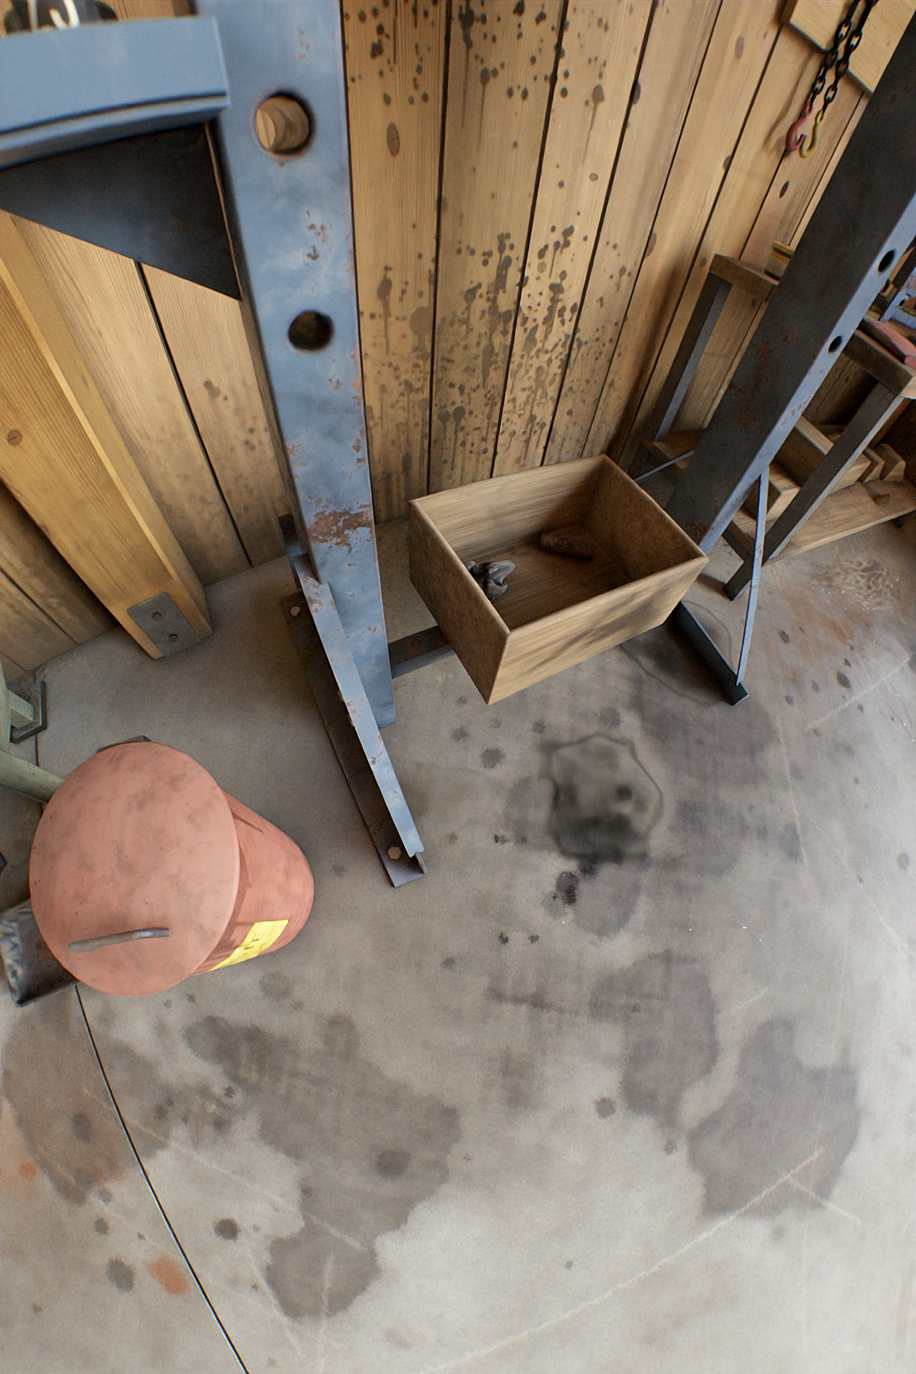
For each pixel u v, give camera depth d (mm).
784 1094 542
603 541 770
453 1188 478
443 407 769
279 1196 448
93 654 790
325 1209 447
